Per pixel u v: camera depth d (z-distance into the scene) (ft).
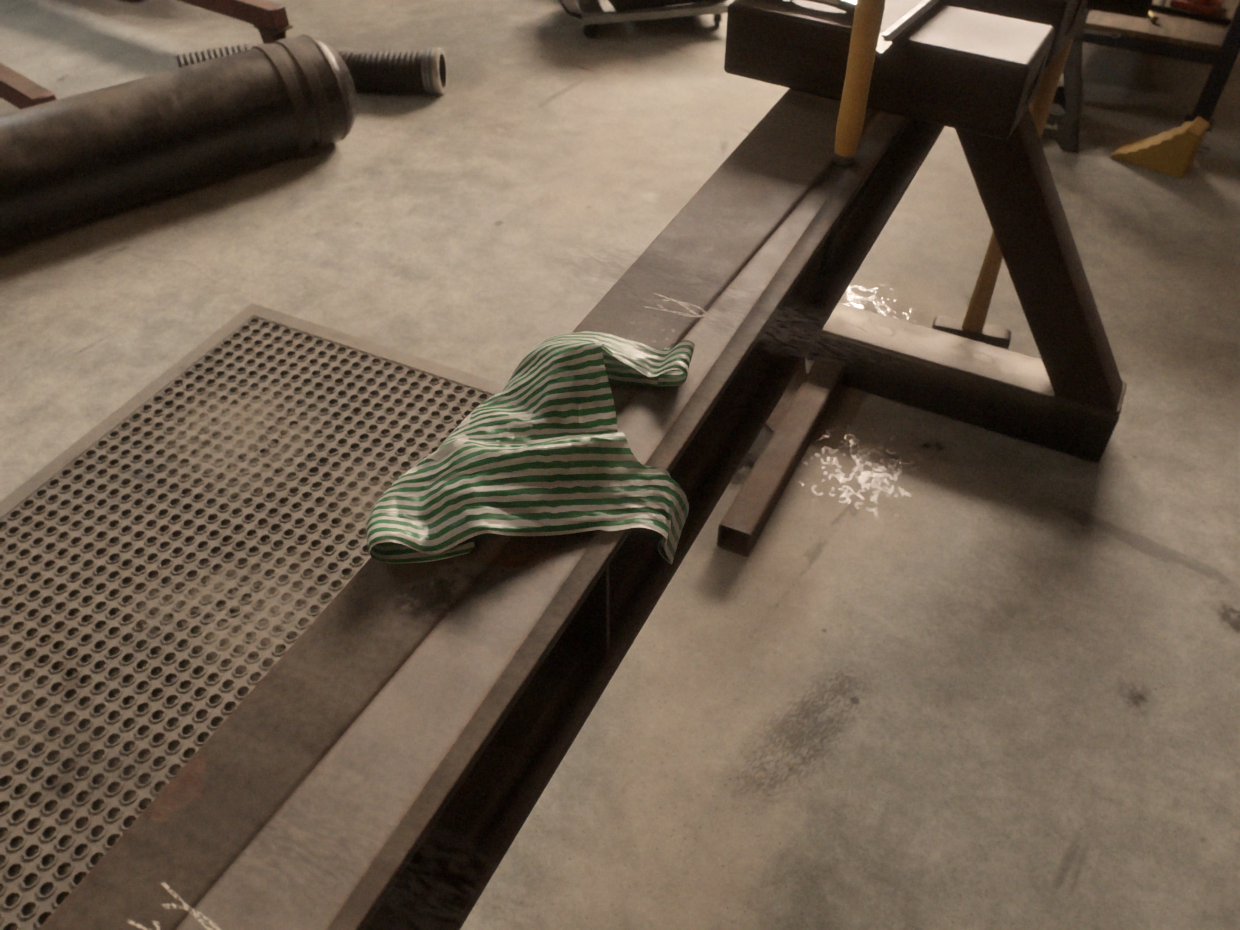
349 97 9.378
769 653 5.719
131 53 11.348
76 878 4.779
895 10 4.133
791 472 6.630
